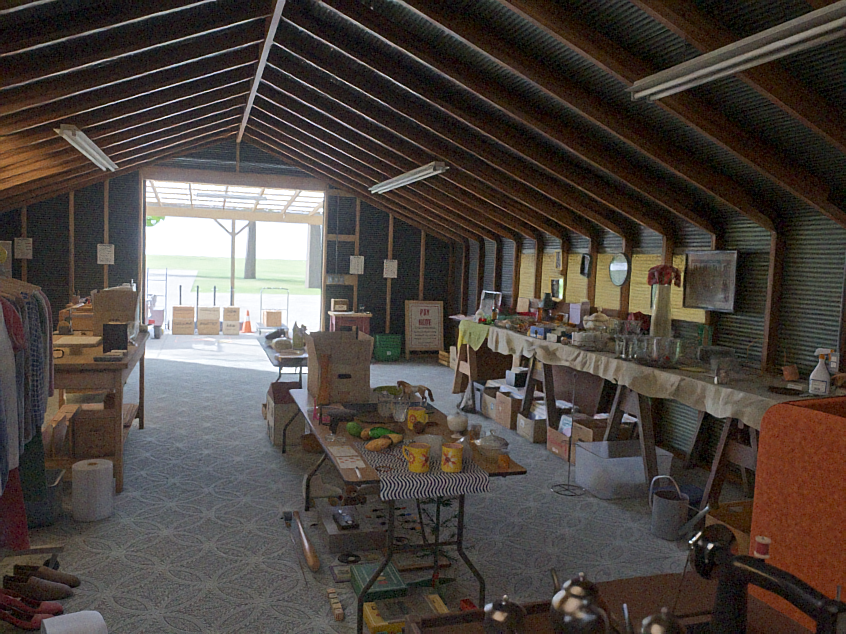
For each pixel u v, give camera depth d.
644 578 1.804
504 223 8.122
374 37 4.841
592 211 6.401
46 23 3.859
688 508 4.295
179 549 3.605
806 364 4.657
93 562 3.410
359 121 6.882
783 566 2.028
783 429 2.031
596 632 1.434
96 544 3.620
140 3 3.995
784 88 3.214
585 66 3.989
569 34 3.517
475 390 7.455
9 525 2.498
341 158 8.682
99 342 5.159
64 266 9.582
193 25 4.654
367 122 6.908
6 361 2.271
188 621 2.902
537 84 4.152
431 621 1.571
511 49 4.073
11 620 2.753
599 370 5.361
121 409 4.363
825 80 3.155
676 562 3.692
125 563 3.415
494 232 9.401
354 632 2.872
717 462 3.977
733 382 4.256
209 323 13.112
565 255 7.724
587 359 5.524
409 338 10.927
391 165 8.265
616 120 4.331
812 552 1.948
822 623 1.268
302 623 2.926
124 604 3.017
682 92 3.753
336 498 4.343
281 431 5.655
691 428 5.749
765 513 2.085
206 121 8.155
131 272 9.856
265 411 6.544
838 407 2.169
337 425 3.370
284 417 5.653
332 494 4.329
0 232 9.306
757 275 5.083
